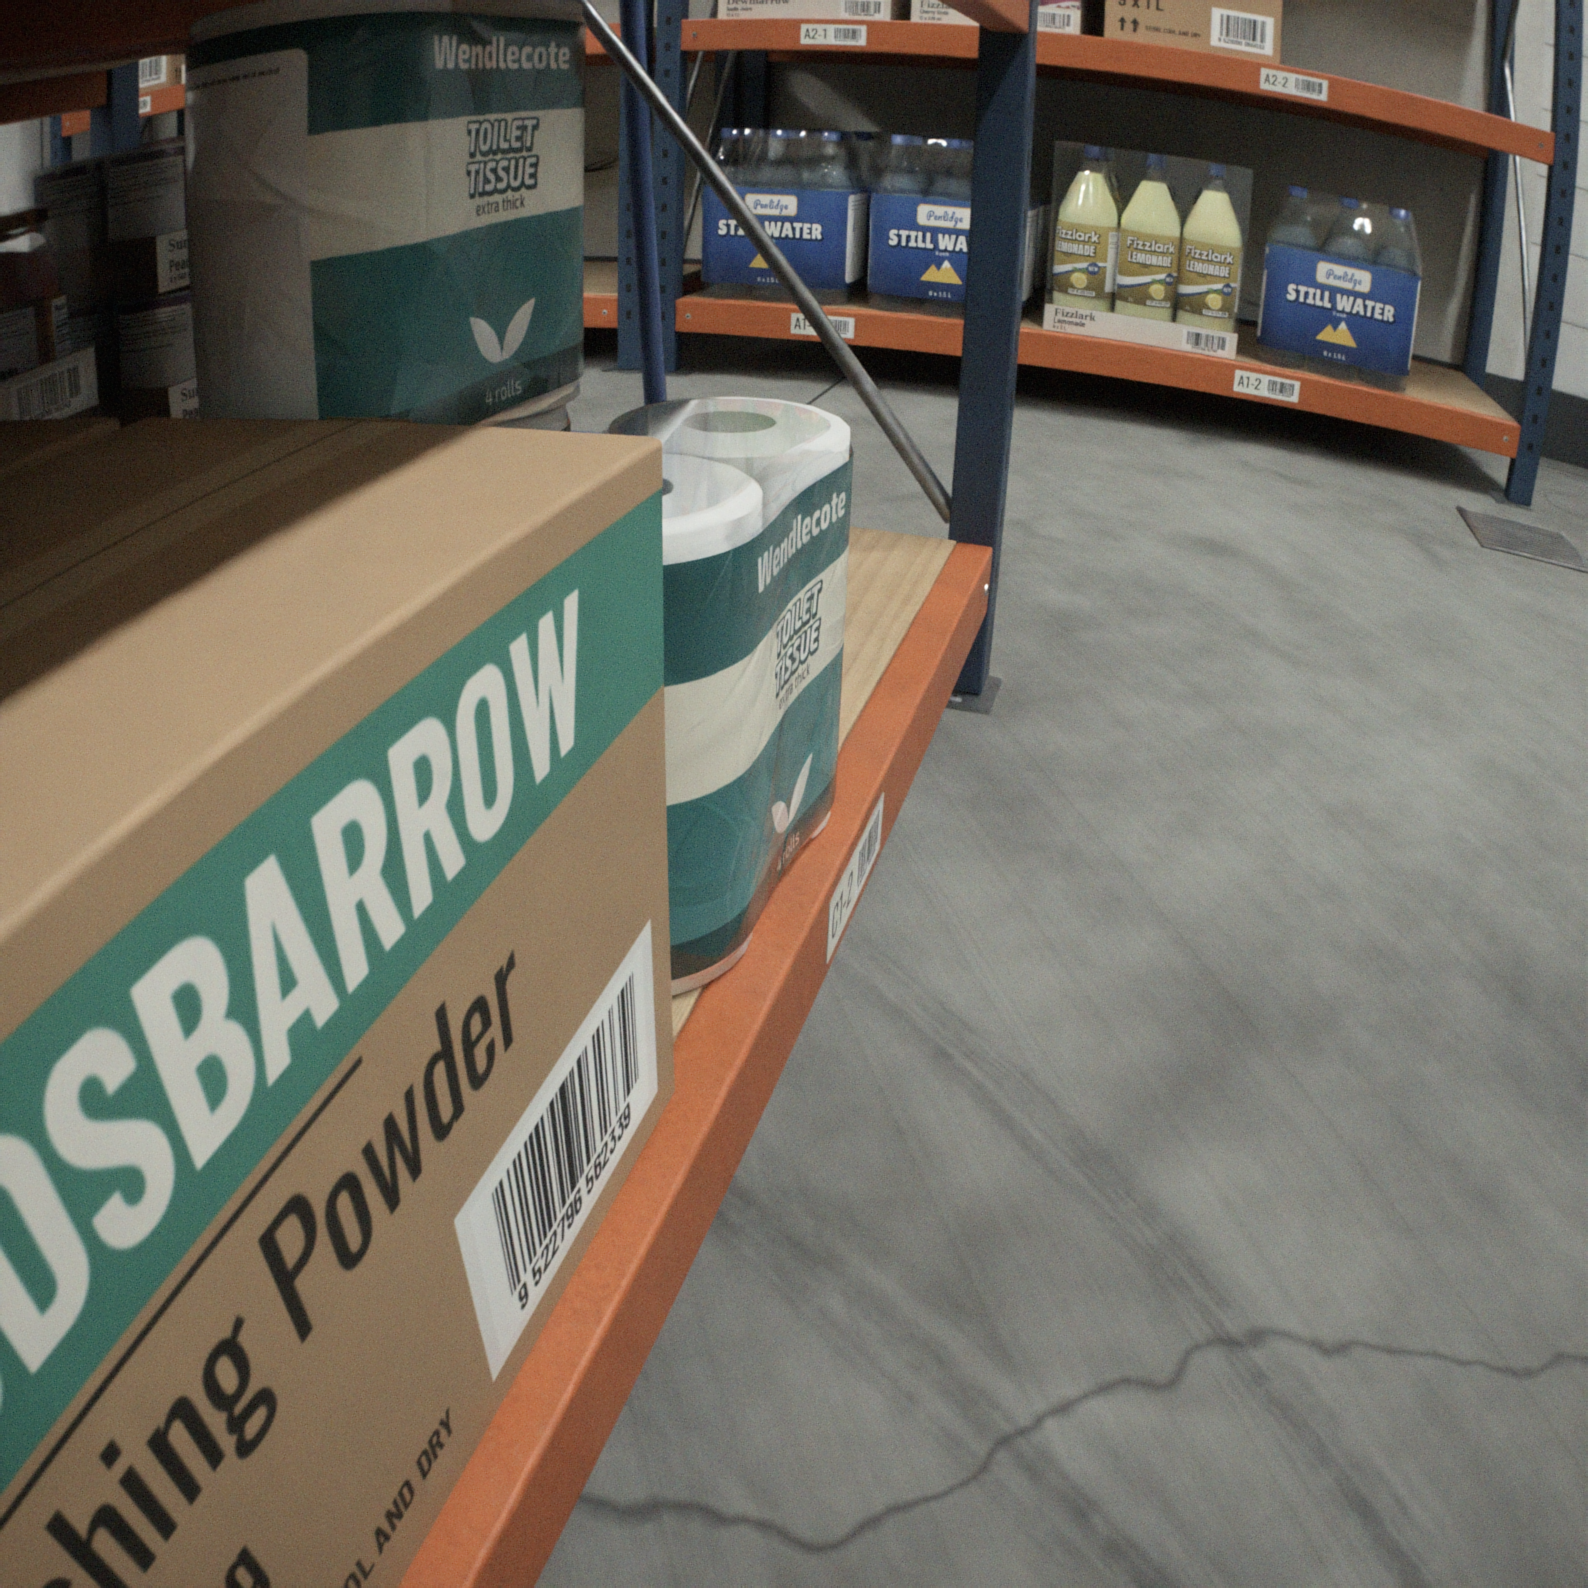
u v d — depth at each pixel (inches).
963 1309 21.67
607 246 103.12
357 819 9.24
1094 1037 28.29
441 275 17.64
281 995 8.53
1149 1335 21.00
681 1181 17.33
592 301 84.79
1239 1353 20.49
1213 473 70.21
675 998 20.67
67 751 7.42
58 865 6.31
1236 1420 19.19
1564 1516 16.17
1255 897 33.21
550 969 13.32
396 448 13.49
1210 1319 21.24
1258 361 75.71
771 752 20.78
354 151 15.38
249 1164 8.30
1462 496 72.34
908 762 30.27
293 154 15.04
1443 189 80.12
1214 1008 29.17
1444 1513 16.82
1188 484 67.65
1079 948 31.18
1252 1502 17.65
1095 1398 19.84
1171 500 64.62
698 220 99.87
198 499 12.07
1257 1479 18.05
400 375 17.57
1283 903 32.98
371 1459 10.49
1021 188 34.21
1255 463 73.26
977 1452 18.94
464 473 12.57
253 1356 8.45
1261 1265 22.31
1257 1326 21.01
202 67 14.49
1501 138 60.86
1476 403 74.01
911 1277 22.34
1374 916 32.47
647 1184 17.19
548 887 12.93
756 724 19.60
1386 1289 21.49
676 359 85.71
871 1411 19.71
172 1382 7.43
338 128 15.08
